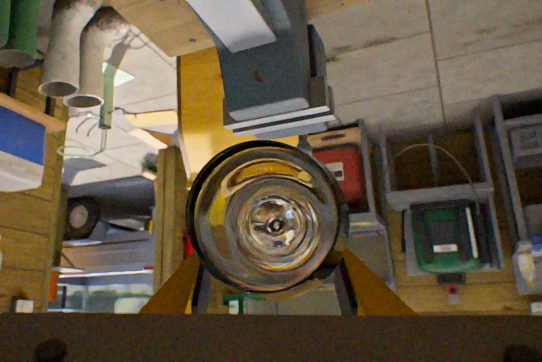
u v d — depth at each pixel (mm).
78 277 6444
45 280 2293
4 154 1848
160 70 2523
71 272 5016
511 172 2637
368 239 3435
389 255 3297
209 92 1802
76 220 5037
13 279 2133
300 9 490
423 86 2702
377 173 3497
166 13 573
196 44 636
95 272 4874
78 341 99
